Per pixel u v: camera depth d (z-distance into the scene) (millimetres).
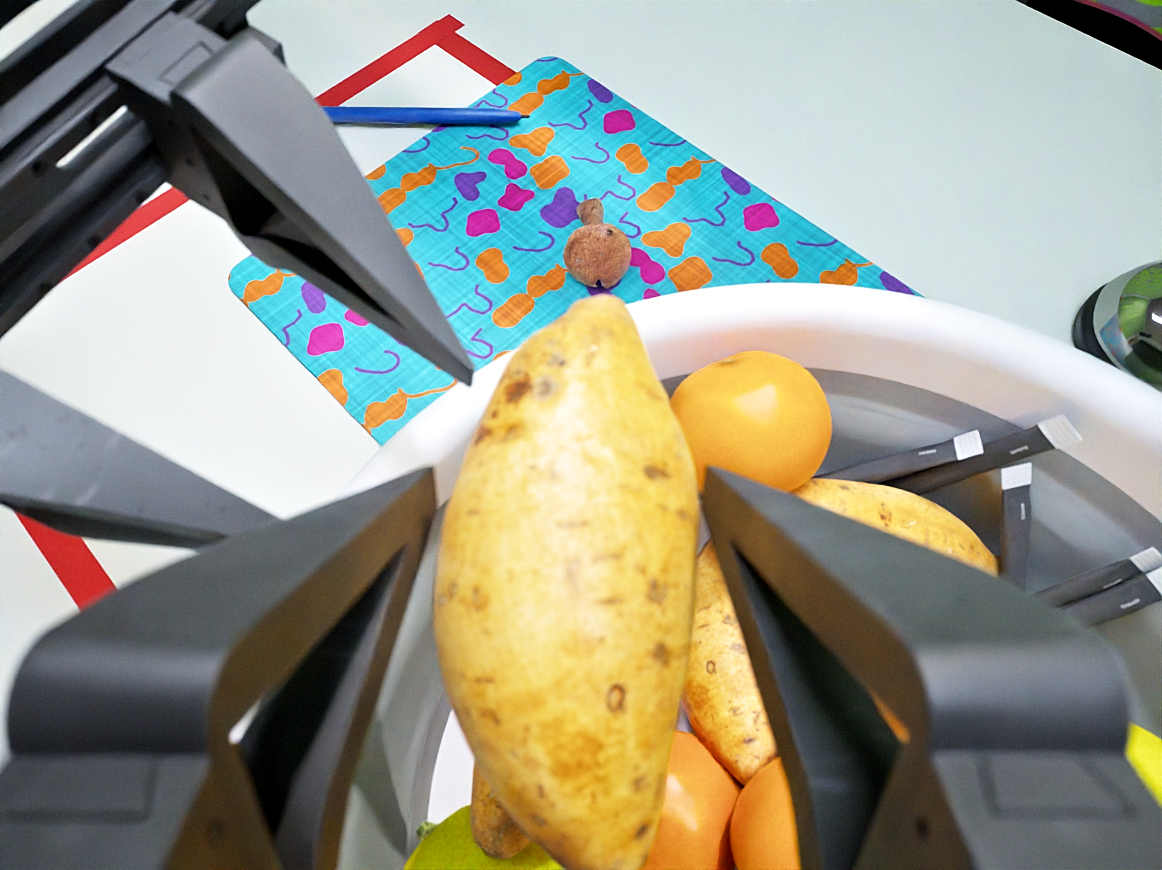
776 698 111
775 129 482
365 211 152
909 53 507
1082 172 455
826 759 103
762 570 114
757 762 264
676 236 444
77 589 367
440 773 307
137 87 149
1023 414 277
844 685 111
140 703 69
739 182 460
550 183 467
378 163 484
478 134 489
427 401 402
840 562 93
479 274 438
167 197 479
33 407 123
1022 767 70
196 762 70
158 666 71
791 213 448
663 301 276
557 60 517
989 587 85
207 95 142
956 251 433
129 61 150
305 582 89
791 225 444
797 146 475
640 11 539
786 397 250
